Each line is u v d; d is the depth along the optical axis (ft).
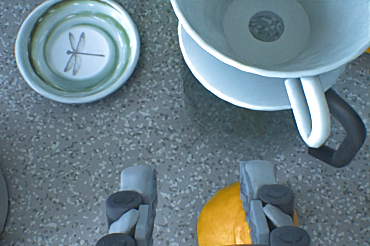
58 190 1.522
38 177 1.532
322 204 1.519
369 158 1.558
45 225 1.494
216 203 1.340
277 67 1.128
